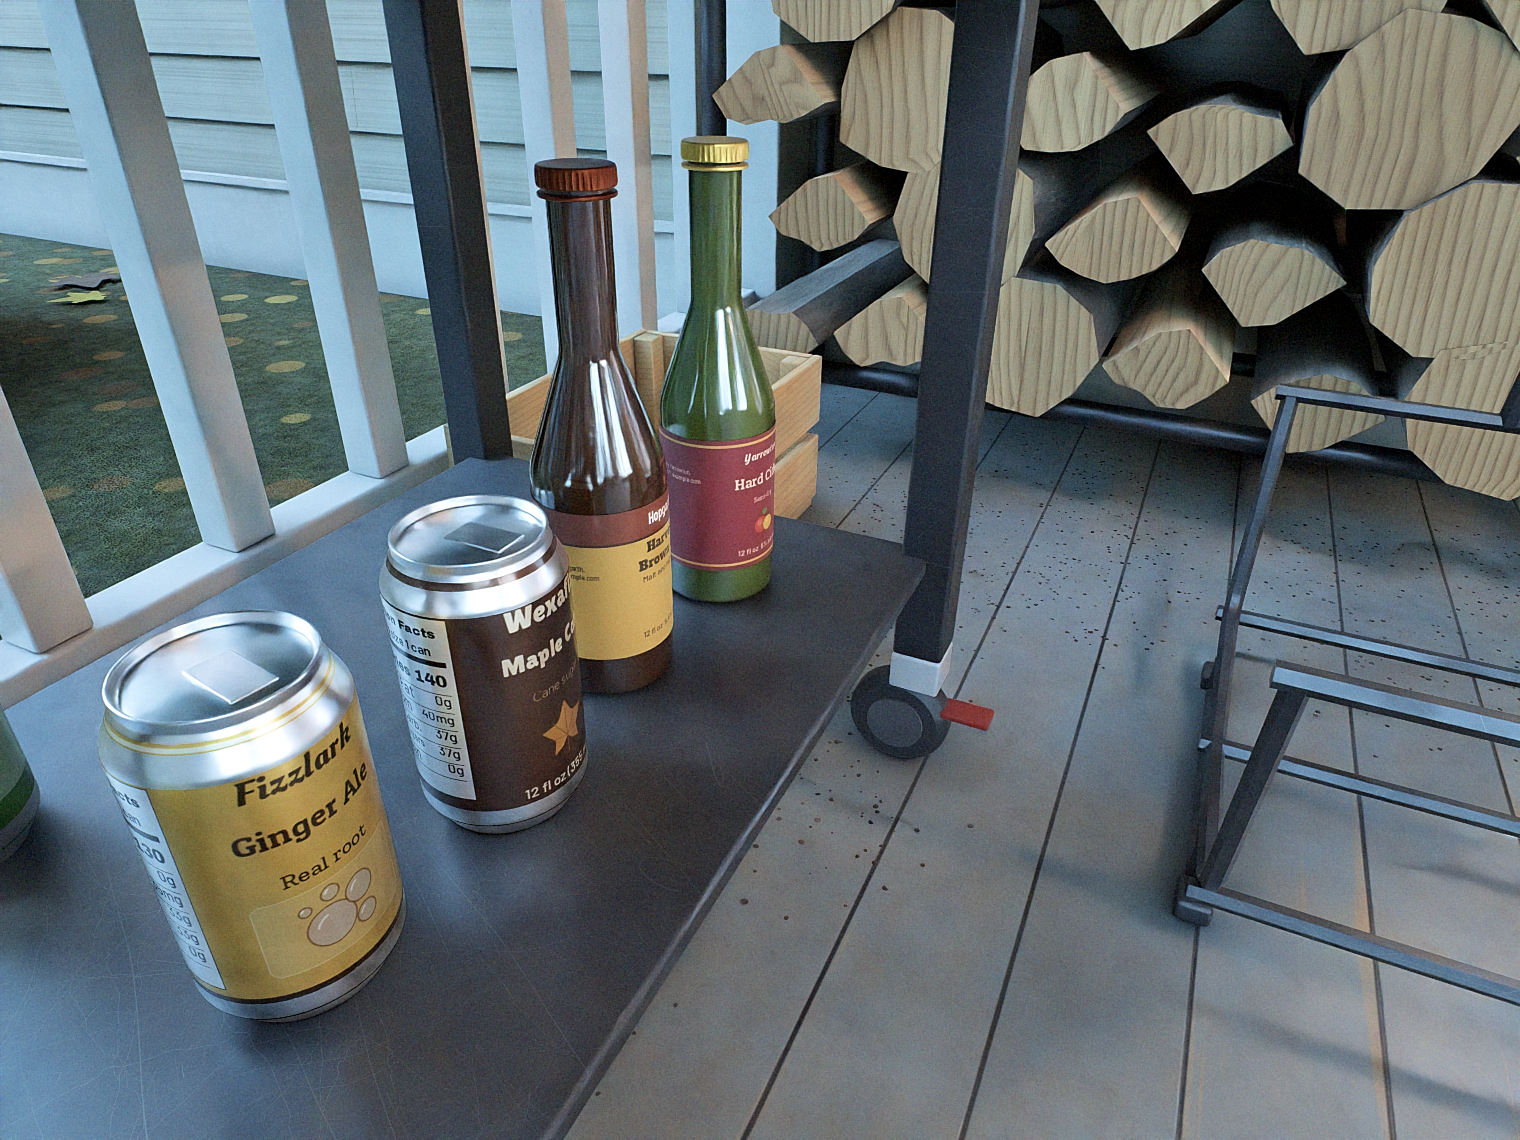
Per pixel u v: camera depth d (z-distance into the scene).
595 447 0.398
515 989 0.320
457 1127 0.281
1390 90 0.696
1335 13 0.697
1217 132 0.766
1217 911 0.554
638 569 0.426
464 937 0.338
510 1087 0.291
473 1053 0.300
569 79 0.857
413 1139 0.277
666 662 0.466
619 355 0.400
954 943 0.532
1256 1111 0.453
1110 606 0.837
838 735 0.684
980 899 0.559
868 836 0.600
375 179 1.618
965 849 0.592
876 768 0.654
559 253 0.372
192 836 0.258
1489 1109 0.455
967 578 0.875
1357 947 0.478
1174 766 0.660
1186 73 1.075
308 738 0.265
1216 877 0.488
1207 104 0.769
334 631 0.501
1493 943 0.537
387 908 0.312
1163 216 0.830
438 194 0.605
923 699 0.627
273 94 0.633
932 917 0.547
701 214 0.443
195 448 0.621
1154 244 0.799
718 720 0.442
